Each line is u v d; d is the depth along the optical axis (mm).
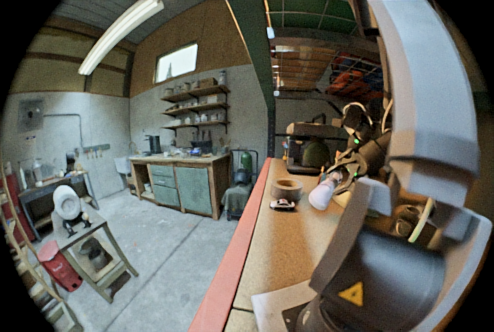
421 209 225
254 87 1815
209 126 2123
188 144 2292
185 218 1731
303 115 1789
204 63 1828
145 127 2420
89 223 422
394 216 254
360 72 474
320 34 224
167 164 1674
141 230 1317
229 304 119
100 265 480
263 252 218
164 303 566
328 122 1731
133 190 2245
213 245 1282
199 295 706
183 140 2292
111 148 2100
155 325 375
